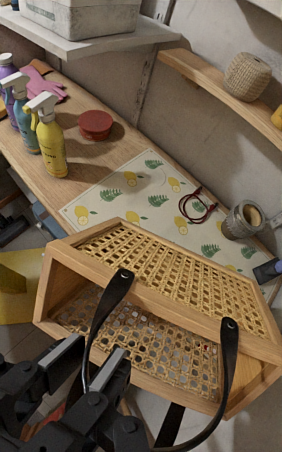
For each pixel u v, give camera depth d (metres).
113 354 0.105
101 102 0.695
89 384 0.080
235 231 0.507
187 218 0.564
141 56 0.483
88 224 0.498
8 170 1.086
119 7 0.244
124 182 0.569
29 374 0.078
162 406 0.492
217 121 0.472
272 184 0.469
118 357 0.103
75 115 0.642
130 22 0.281
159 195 0.575
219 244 0.553
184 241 0.534
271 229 0.552
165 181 0.600
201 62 0.367
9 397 0.061
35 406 0.077
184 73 0.350
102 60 0.578
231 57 0.346
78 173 0.551
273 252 0.595
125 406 0.509
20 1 0.253
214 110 0.458
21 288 1.025
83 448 0.060
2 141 0.542
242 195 0.560
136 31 0.313
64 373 0.100
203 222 0.570
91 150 0.592
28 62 0.718
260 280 0.513
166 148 0.657
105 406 0.068
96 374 0.088
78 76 0.708
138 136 0.655
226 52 0.345
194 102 0.480
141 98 0.571
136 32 0.310
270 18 0.248
